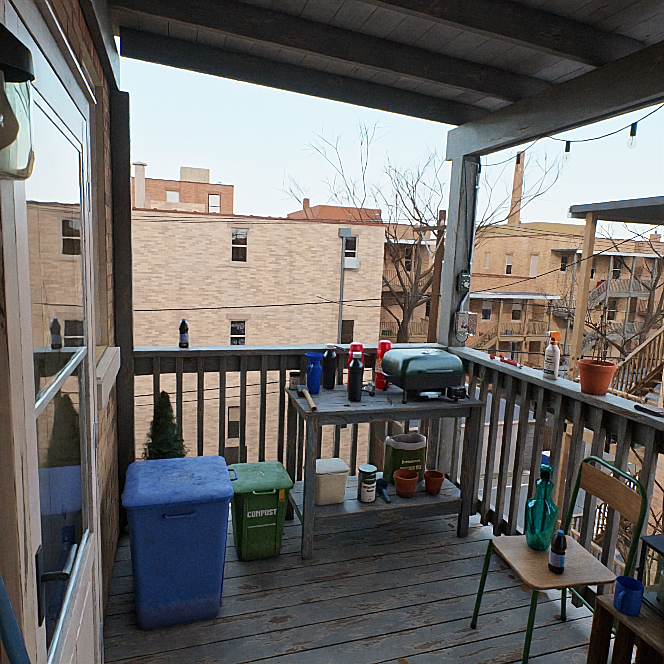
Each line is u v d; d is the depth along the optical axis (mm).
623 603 1676
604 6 1990
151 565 2128
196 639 2149
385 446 3411
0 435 802
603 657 1817
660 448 1995
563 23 2100
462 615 2368
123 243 2702
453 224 3303
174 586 2180
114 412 2776
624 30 2157
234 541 2835
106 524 2367
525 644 1892
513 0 2011
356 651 2123
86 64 2040
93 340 1683
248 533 2663
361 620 2306
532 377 2594
